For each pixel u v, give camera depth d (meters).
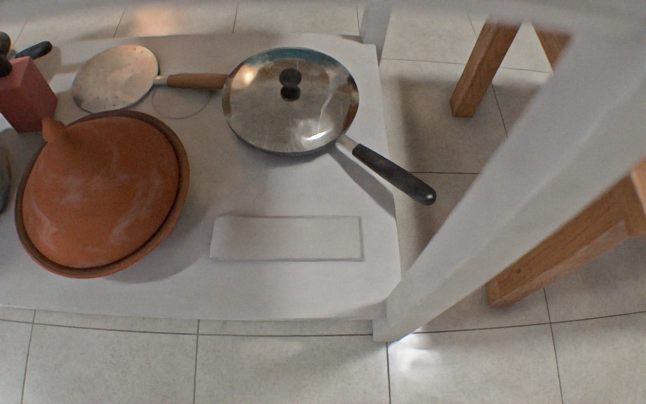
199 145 0.718
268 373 0.677
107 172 0.528
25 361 0.645
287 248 0.637
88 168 0.511
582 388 0.682
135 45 0.815
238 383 0.666
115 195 0.536
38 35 1.016
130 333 0.689
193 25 1.041
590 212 0.462
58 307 0.574
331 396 0.666
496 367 0.698
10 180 0.657
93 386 0.641
